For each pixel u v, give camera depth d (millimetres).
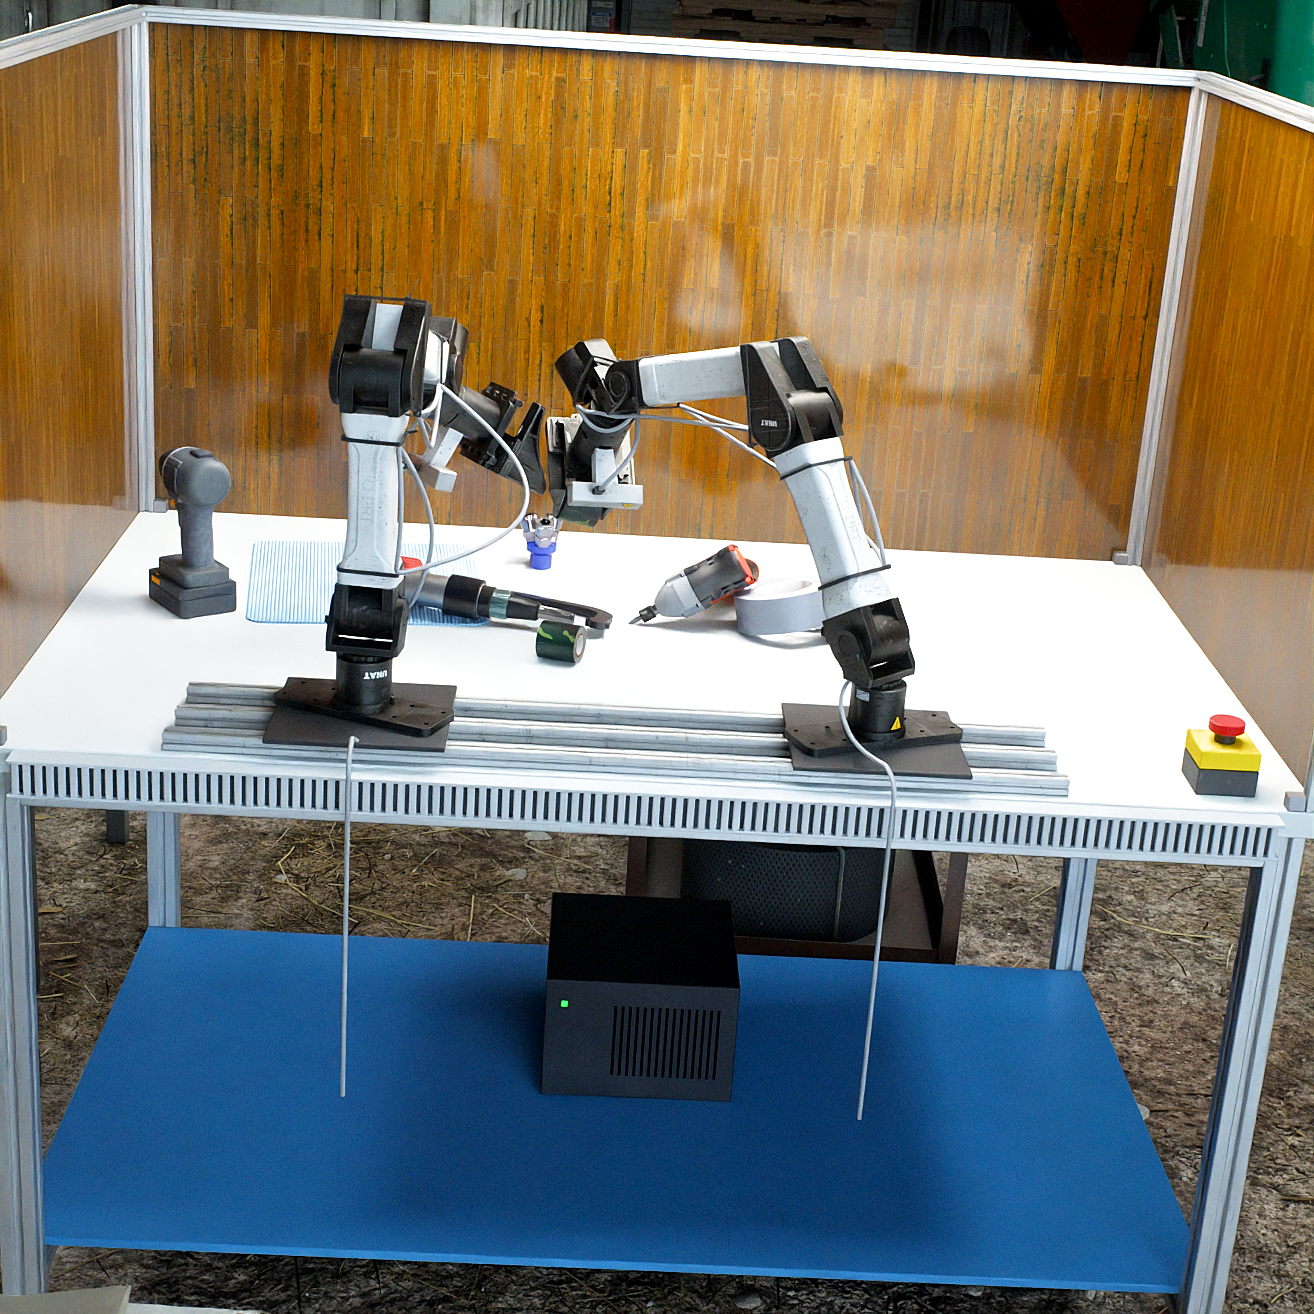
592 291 3180
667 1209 2811
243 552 3107
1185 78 3076
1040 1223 2833
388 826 4413
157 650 2714
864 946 3664
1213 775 2473
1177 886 4379
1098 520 3308
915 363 3223
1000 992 3418
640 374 2624
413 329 2388
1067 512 3303
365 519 2416
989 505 3297
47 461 2692
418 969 3373
